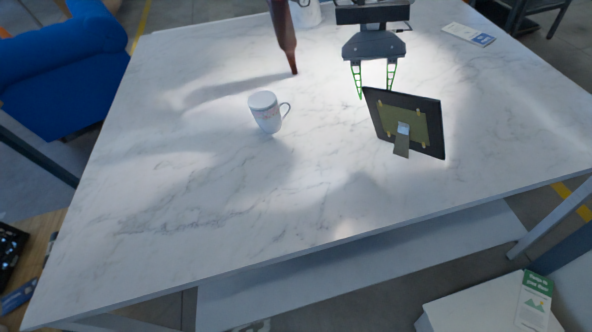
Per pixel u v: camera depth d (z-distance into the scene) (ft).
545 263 3.163
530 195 5.534
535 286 3.153
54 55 5.960
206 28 4.345
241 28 4.279
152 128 2.936
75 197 2.422
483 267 4.721
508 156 2.444
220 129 2.868
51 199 6.123
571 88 2.970
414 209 2.169
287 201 2.278
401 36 3.858
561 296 3.135
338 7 1.491
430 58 3.477
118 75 6.994
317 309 4.455
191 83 3.420
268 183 2.403
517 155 2.445
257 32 4.168
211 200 2.325
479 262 4.776
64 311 1.839
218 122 2.938
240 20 4.458
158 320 4.482
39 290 1.934
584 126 2.617
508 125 2.679
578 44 8.824
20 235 4.731
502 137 2.587
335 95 3.116
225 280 4.069
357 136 2.698
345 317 4.362
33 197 6.185
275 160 2.563
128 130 2.937
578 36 9.119
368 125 2.785
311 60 3.599
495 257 4.814
